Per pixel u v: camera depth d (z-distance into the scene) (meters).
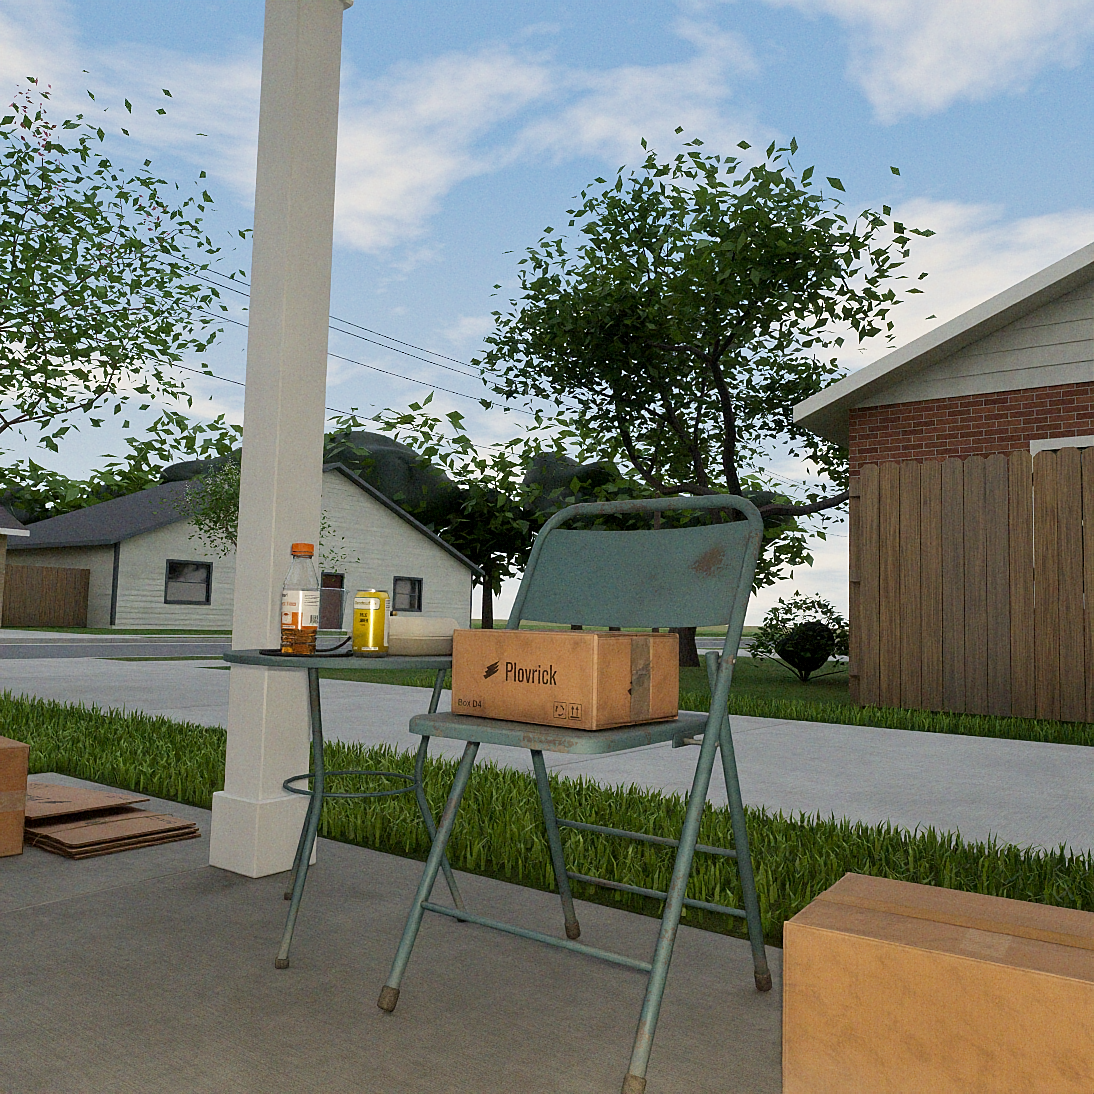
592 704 1.260
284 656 1.622
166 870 2.145
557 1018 1.403
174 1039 1.301
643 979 1.566
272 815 2.133
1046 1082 1.029
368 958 1.628
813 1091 1.161
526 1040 1.327
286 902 1.931
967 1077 1.072
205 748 3.932
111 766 3.378
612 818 2.787
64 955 1.604
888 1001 1.124
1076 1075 1.014
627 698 1.315
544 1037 1.338
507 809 2.737
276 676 2.173
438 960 1.627
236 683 2.213
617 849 2.376
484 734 1.278
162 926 1.765
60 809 2.479
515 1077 1.219
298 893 1.620
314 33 2.311
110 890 1.981
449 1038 1.327
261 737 2.142
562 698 1.294
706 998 1.493
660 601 1.545
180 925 1.773
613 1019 1.405
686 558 1.559
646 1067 1.162
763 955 1.511
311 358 2.278
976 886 2.137
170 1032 1.322
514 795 2.895
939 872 2.313
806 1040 1.171
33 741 3.857
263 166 2.309
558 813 2.729
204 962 1.589
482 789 3.048
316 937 1.727
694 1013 1.434
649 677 1.358
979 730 5.554
